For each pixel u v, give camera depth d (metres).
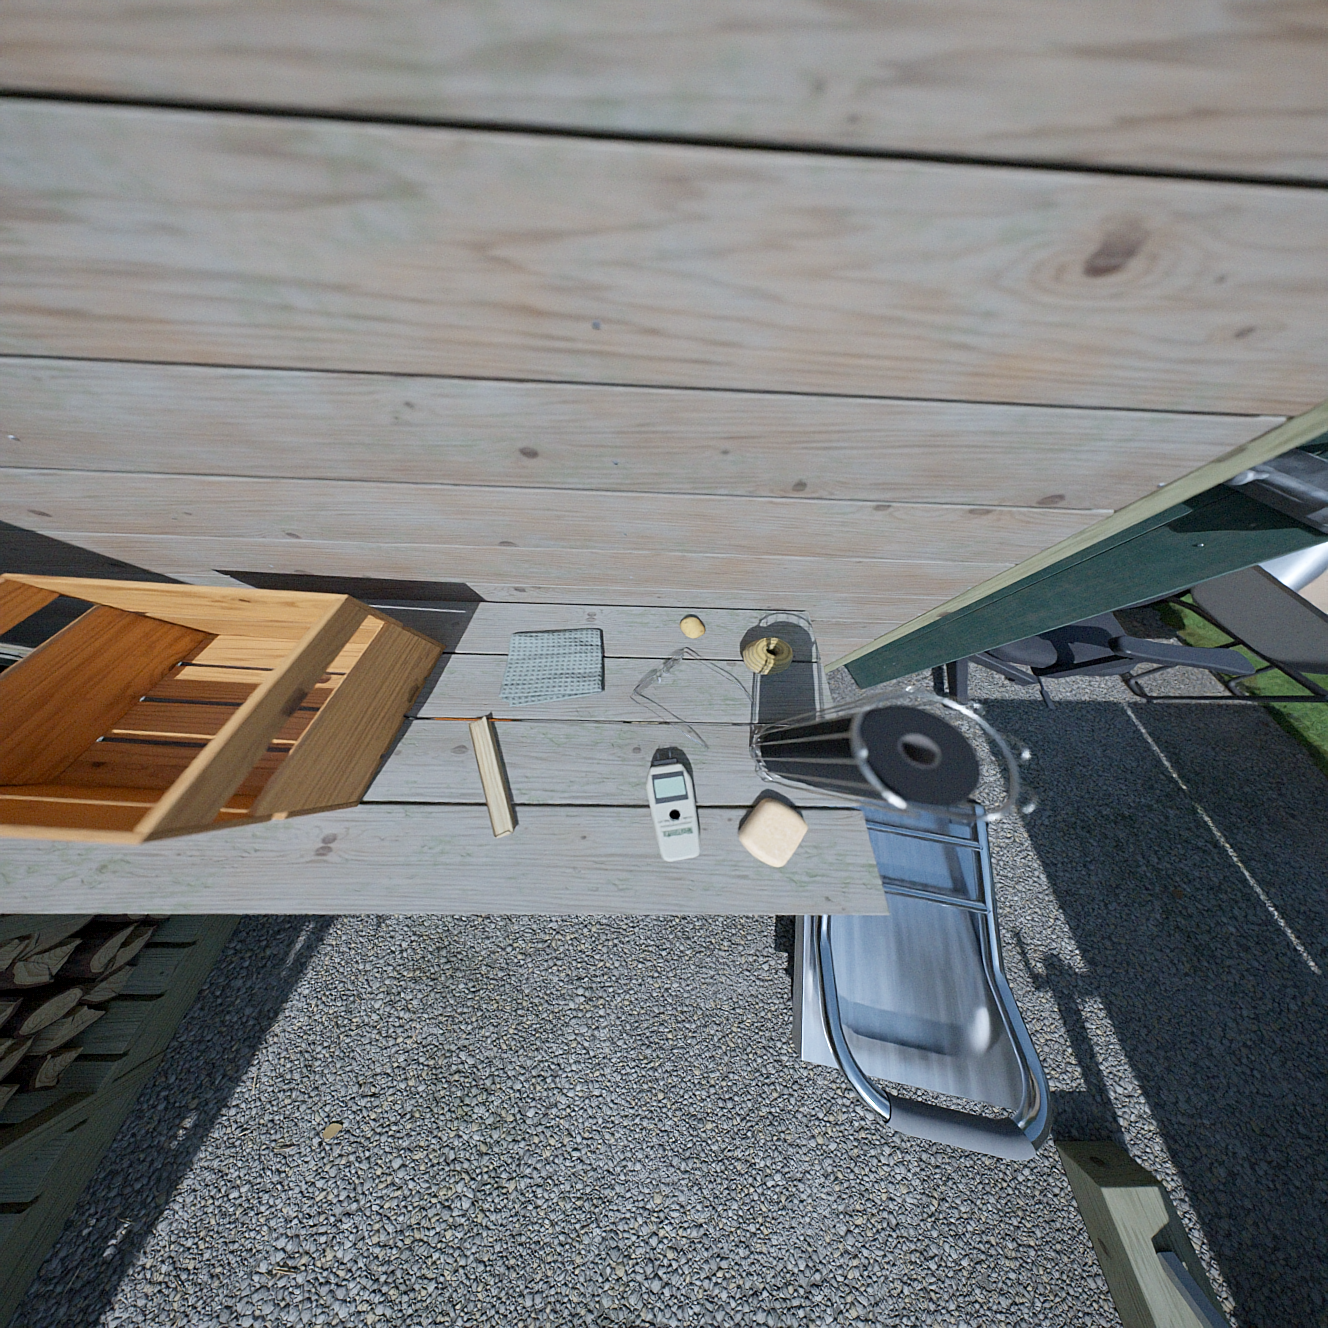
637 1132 0.727
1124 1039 0.835
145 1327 0.590
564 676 0.520
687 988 0.855
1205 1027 0.852
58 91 0.146
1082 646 0.987
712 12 0.129
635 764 0.460
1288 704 1.402
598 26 0.131
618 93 0.145
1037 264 0.193
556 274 0.200
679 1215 0.673
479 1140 0.714
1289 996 0.891
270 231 0.185
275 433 0.303
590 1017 0.820
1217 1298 0.601
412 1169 0.690
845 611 0.651
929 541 0.437
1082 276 0.197
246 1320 0.597
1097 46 0.134
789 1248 0.657
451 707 0.496
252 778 0.424
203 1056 0.763
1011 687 1.394
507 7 0.128
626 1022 0.818
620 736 0.481
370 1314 0.604
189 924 0.813
